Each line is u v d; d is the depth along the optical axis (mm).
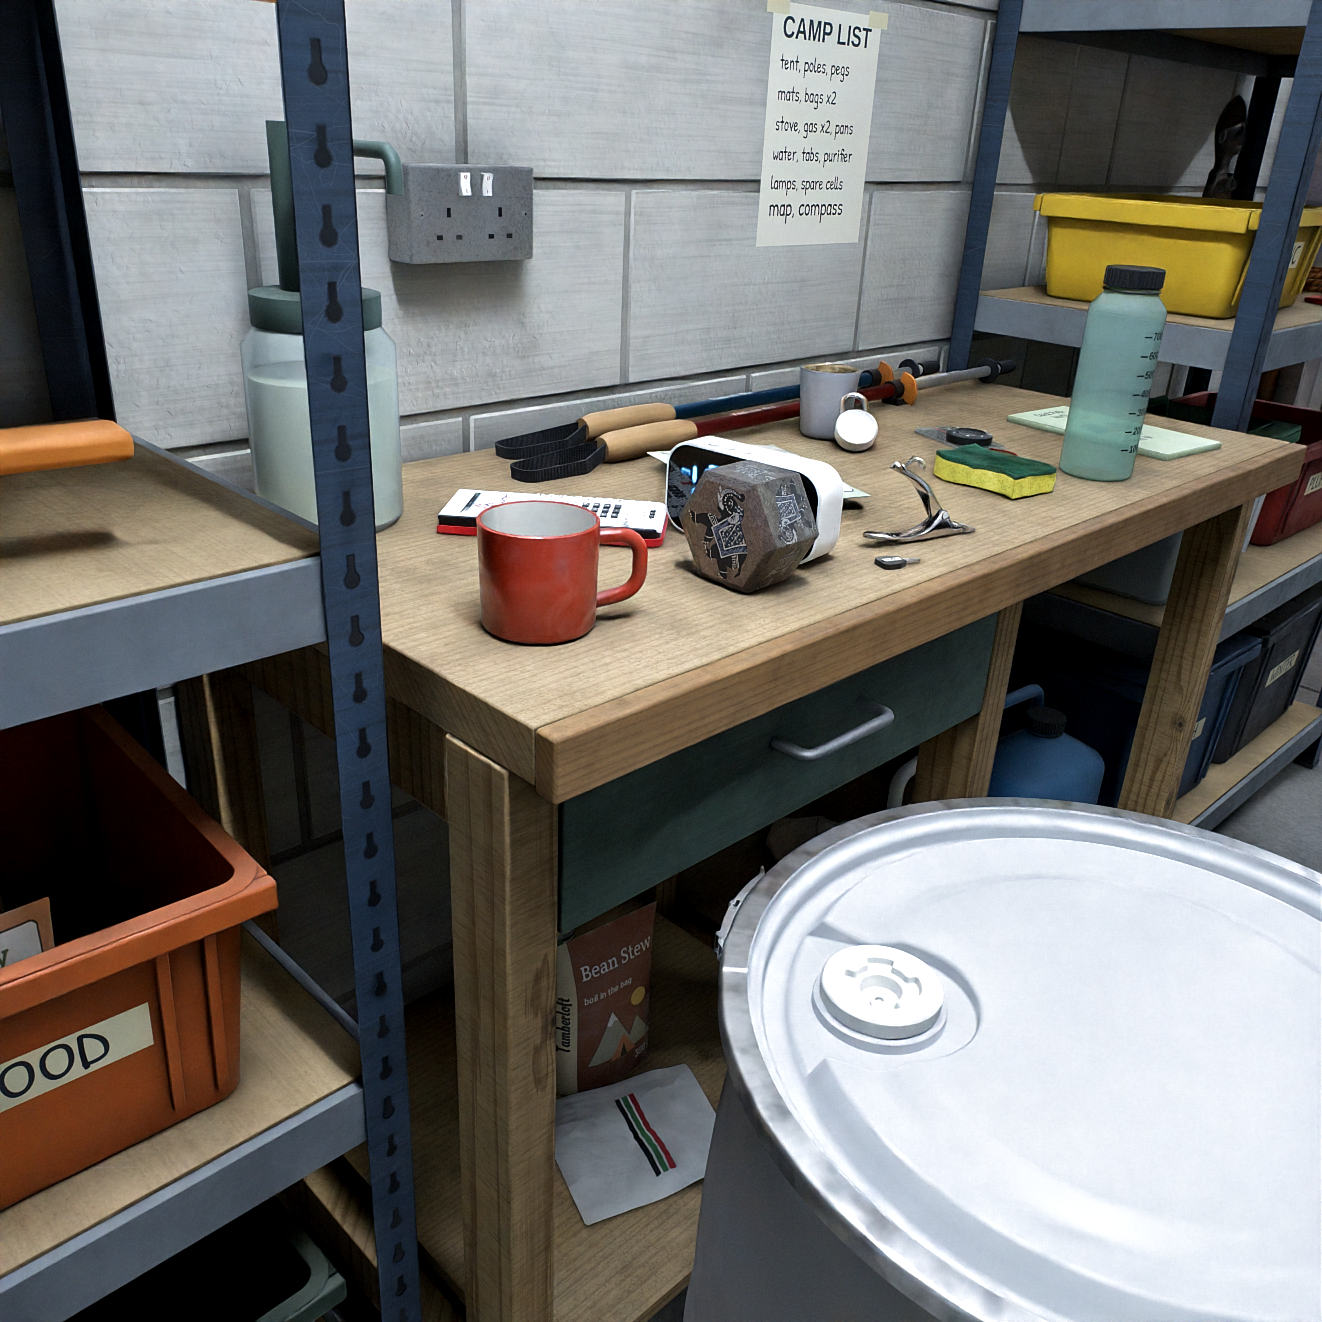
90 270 889
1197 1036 636
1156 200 1914
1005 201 1821
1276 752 2293
